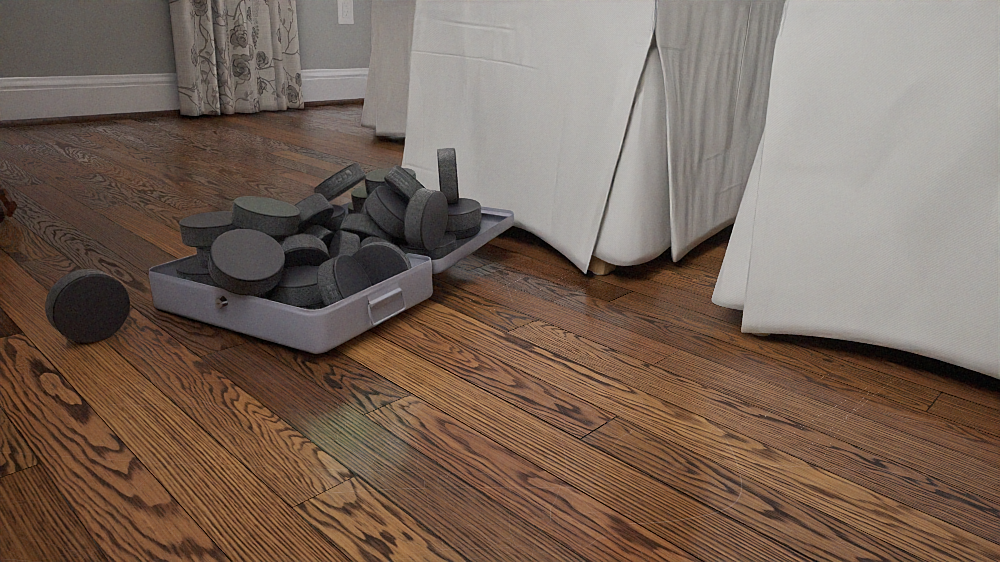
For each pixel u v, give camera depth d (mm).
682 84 965
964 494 559
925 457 606
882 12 687
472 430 620
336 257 779
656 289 968
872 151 718
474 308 881
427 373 717
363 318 765
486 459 580
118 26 2183
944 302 699
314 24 2655
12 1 1975
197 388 672
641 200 951
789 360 774
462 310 874
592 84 965
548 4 992
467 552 478
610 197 963
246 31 2297
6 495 517
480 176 1143
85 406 635
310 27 2646
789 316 791
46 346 743
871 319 746
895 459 601
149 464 558
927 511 537
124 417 620
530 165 1071
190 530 489
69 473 544
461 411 650
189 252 1045
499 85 1084
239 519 501
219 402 650
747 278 807
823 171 750
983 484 572
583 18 958
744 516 524
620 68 928
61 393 655
